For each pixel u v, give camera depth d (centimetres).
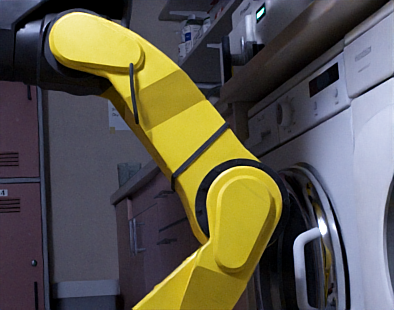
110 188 417.6
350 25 165.6
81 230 411.6
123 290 399.6
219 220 135.0
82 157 417.4
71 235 410.3
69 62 139.0
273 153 204.0
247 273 134.8
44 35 142.2
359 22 164.1
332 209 173.9
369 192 144.7
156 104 140.7
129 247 381.8
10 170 378.0
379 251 142.1
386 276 140.9
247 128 222.1
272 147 204.3
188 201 140.3
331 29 167.3
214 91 372.2
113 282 376.1
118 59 139.2
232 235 134.7
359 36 157.1
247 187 136.0
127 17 146.4
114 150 421.1
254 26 243.6
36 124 383.5
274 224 136.3
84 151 418.0
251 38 245.3
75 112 420.3
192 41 387.7
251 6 255.8
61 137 416.9
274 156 203.4
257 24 241.0
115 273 411.5
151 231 334.5
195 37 375.4
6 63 142.7
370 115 153.2
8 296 369.1
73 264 408.2
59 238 408.9
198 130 141.8
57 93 420.0
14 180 377.6
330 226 167.7
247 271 134.9
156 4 437.6
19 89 384.5
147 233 342.1
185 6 416.6
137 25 433.8
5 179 376.9
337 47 166.9
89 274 409.0
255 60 195.3
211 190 136.6
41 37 141.4
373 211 143.4
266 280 201.6
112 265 411.8
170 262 303.7
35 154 381.3
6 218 374.3
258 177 137.3
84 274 408.5
